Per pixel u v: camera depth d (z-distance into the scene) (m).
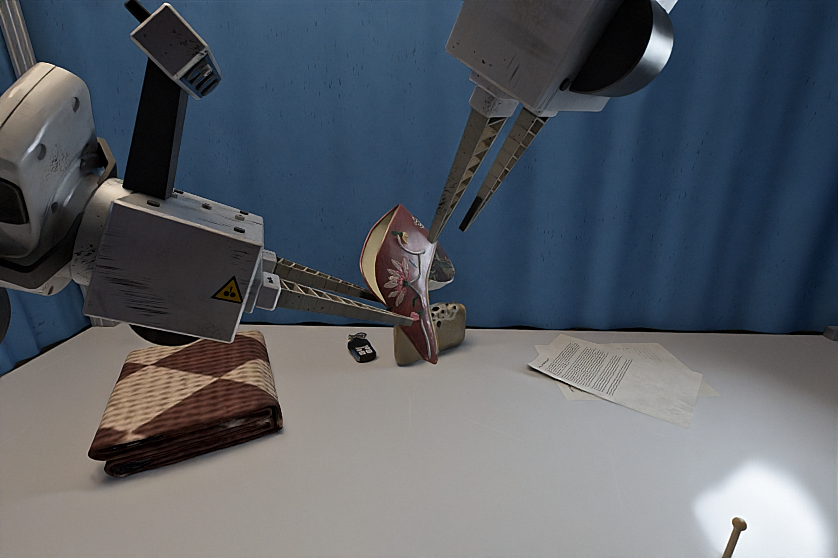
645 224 0.954
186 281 0.222
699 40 0.827
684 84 0.855
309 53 0.868
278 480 0.594
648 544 0.499
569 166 0.908
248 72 0.881
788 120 0.866
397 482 0.590
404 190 0.949
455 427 0.699
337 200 0.969
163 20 0.196
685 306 1.009
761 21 0.802
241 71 0.884
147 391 0.683
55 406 0.760
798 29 0.808
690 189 0.920
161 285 0.218
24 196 0.177
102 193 0.226
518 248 0.991
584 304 1.030
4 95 0.173
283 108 0.912
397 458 0.633
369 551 0.493
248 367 0.756
